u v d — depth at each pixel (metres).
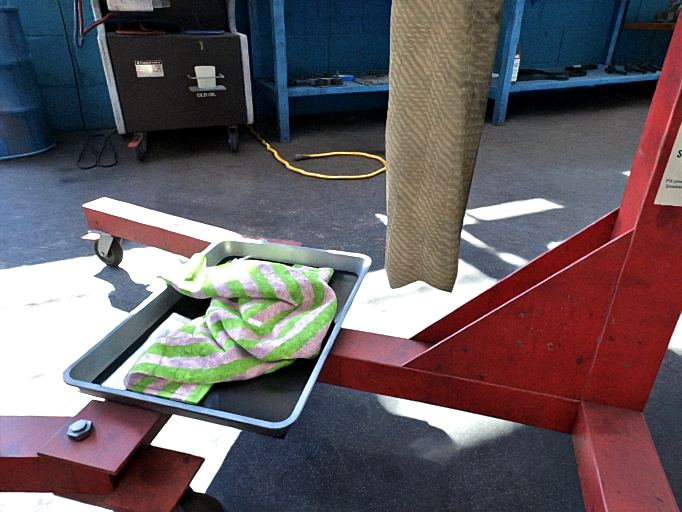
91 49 2.496
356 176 1.948
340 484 0.722
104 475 0.560
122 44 1.913
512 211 1.662
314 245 1.425
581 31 3.582
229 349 0.651
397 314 1.112
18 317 1.098
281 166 2.104
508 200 1.754
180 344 0.668
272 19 2.215
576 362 0.605
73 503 0.698
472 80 0.326
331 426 0.819
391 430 0.812
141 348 0.709
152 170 2.040
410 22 0.316
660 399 0.883
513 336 0.613
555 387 0.630
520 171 2.052
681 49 0.462
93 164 2.105
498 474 0.740
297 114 3.041
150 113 2.052
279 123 2.411
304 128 2.732
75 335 1.040
